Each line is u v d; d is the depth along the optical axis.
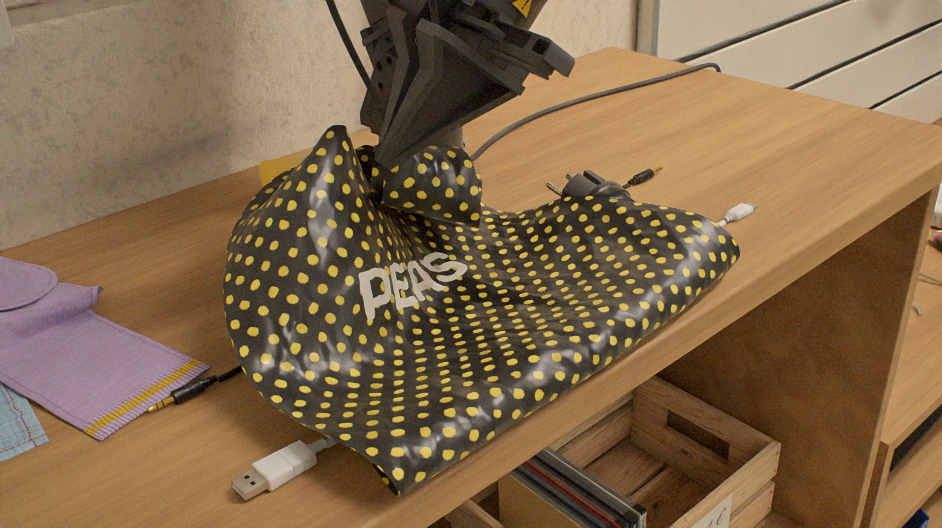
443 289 0.555
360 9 0.764
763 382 0.980
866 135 0.744
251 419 0.459
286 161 0.595
